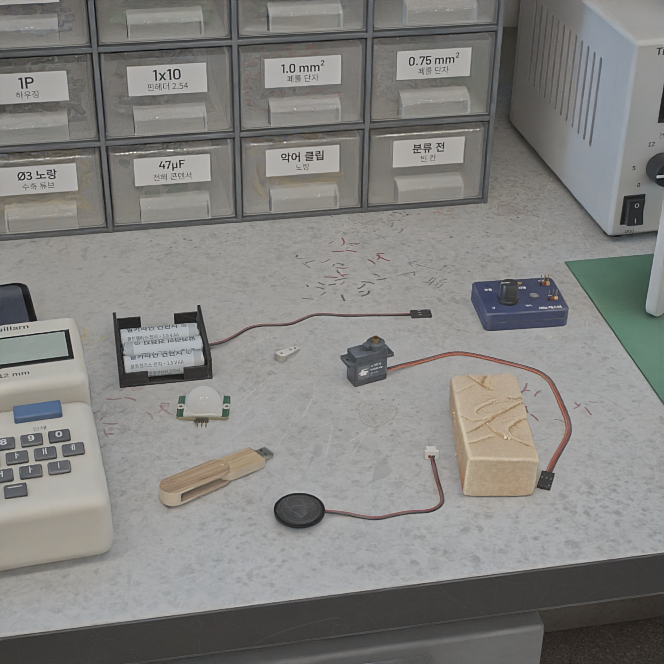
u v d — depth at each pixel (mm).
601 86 956
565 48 1013
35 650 647
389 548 696
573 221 1014
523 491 730
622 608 1687
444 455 764
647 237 994
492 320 874
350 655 732
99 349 854
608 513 723
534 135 1097
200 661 724
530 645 756
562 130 1037
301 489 736
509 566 686
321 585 672
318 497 731
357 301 909
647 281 934
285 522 703
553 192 1056
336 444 772
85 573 677
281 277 935
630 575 701
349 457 762
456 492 736
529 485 728
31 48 906
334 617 675
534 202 1041
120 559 686
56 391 727
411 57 959
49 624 646
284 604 663
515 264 956
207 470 734
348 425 788
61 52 907
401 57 957
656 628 1695
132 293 914
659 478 749
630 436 782
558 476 750
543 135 1077
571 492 738
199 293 915
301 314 894
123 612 654
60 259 953
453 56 965
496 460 719
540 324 881
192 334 848
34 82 914
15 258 953
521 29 1100
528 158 1110
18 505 654
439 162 1010
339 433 781
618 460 763
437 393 817
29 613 652
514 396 769
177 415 790
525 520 717
